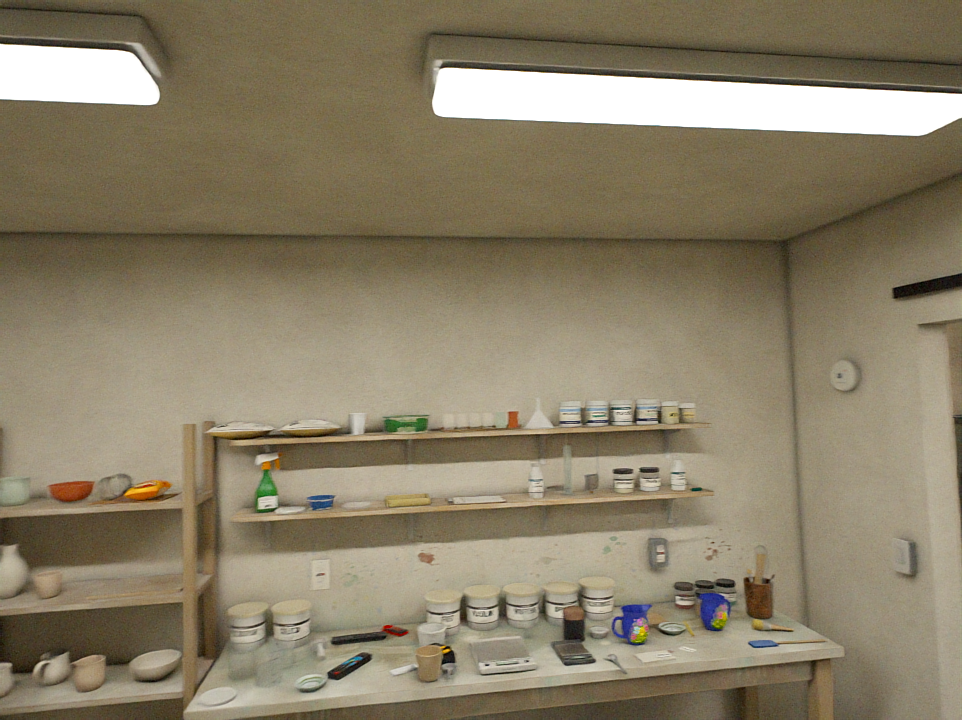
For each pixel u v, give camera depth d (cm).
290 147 170.9
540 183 206.0
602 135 168.7
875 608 247.2
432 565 263.8
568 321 278.9
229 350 256.4
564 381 277.0
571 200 225.2
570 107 129.8
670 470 282.1
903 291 226.7
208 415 253.8
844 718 265.1
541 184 207.0
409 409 266.1
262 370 257.9
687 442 284.1
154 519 248.5
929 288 216.1
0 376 243.1
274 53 124.4
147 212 225.4
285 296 261.0
